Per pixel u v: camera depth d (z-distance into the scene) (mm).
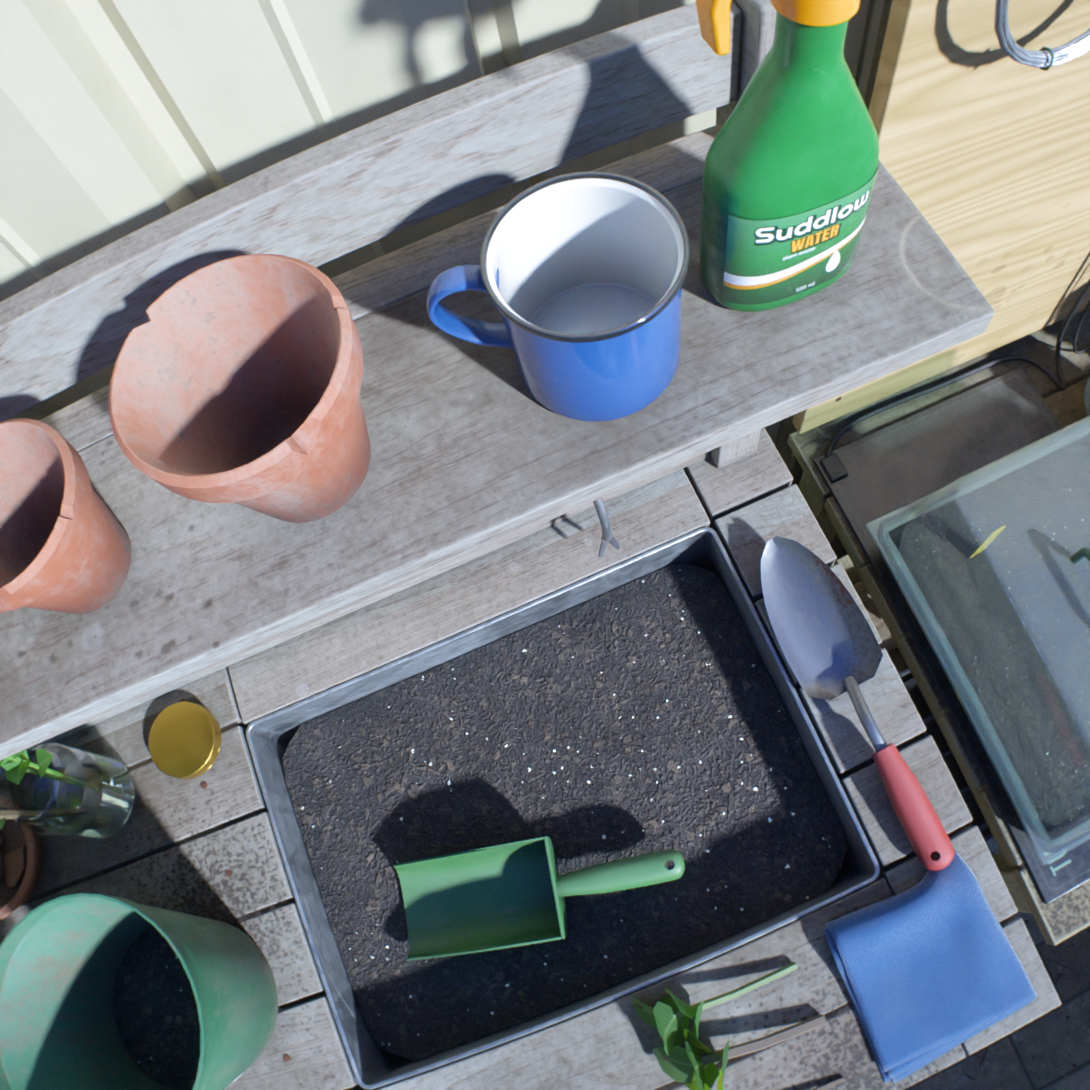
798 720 790
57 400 572
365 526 415
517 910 782
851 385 422
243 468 320
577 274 434
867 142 343
